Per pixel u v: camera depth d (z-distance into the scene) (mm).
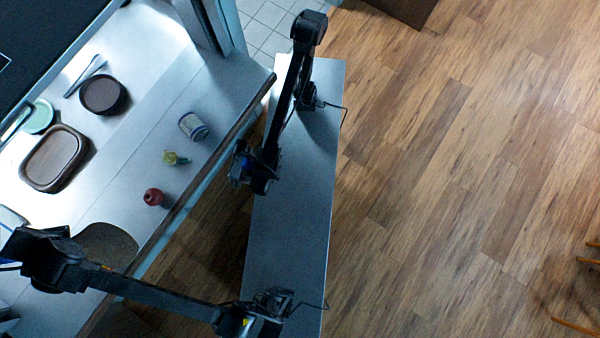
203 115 1308
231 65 1358
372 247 2103
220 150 1282
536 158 2225
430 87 2355
